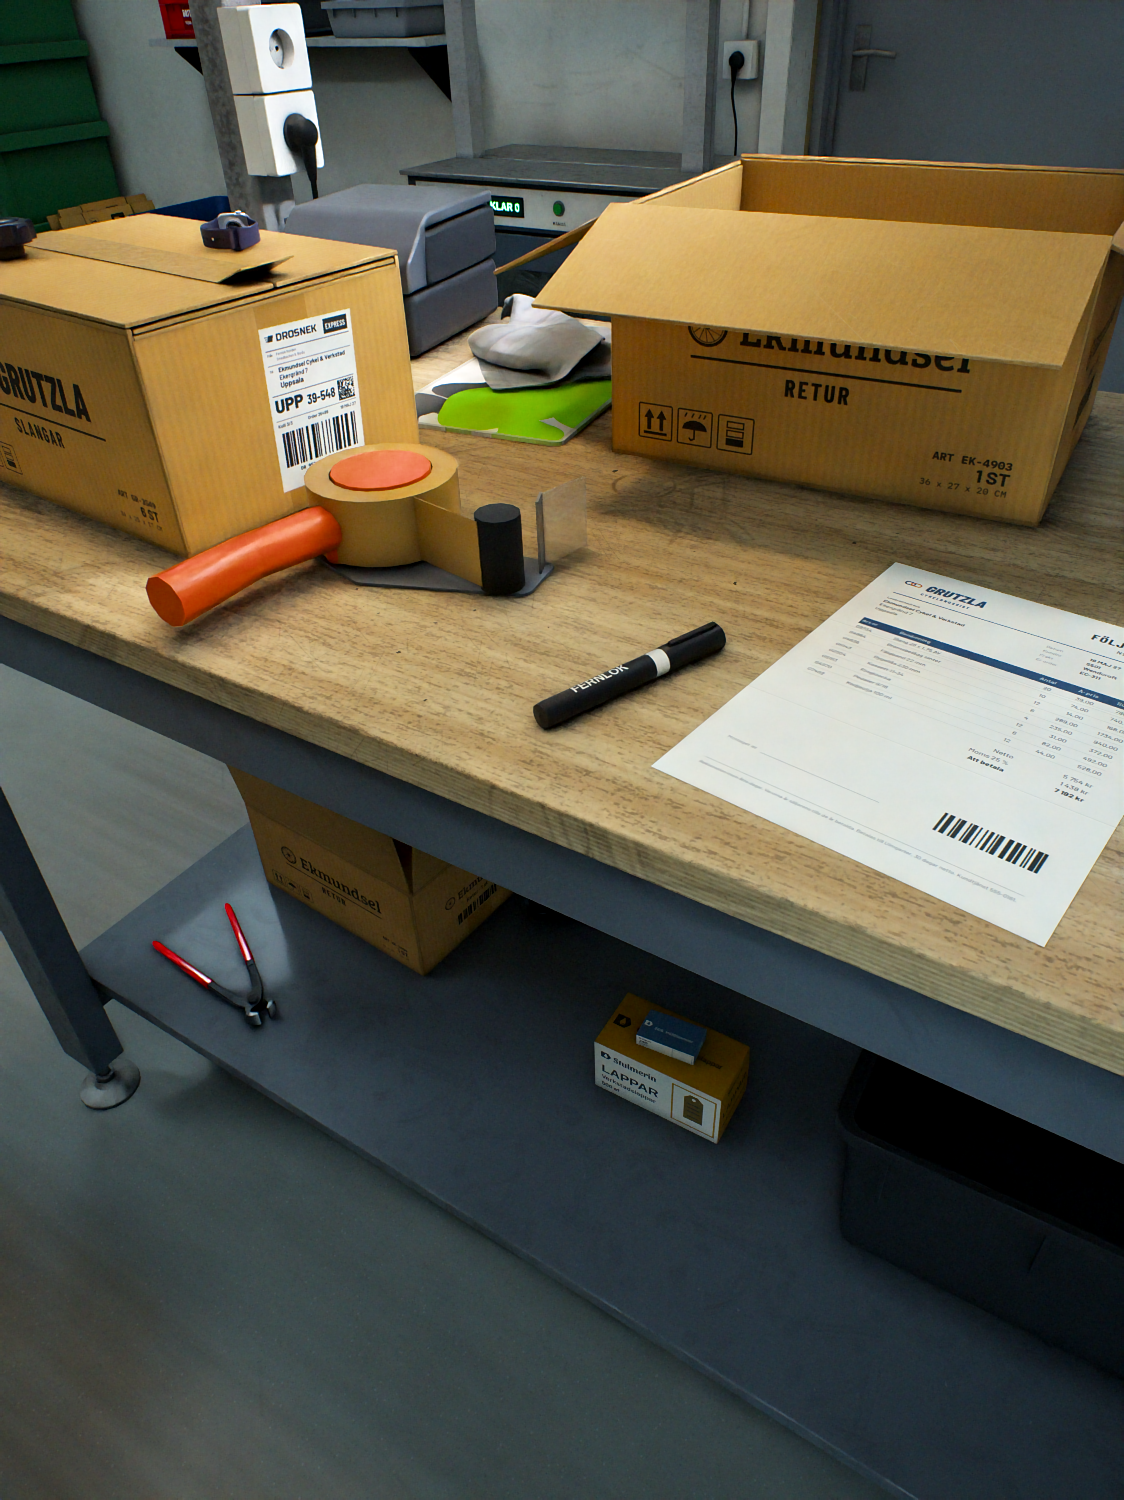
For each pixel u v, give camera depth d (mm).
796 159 965
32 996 1576
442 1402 1111
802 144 2912
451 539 712
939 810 522
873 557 745
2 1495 1055
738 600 701
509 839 593
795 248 718
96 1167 1344
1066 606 681
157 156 4064
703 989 1269
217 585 670
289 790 701
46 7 3754
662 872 514
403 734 589
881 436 795
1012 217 903
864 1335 945
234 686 642
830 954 480
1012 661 630
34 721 2168
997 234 680
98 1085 1424
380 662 652
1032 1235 848
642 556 758
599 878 567
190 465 748
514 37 3057
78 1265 1242
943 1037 488
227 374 746
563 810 532
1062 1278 862
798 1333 948
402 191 1208
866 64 2830
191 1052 1484
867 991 500
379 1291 1206
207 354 728
